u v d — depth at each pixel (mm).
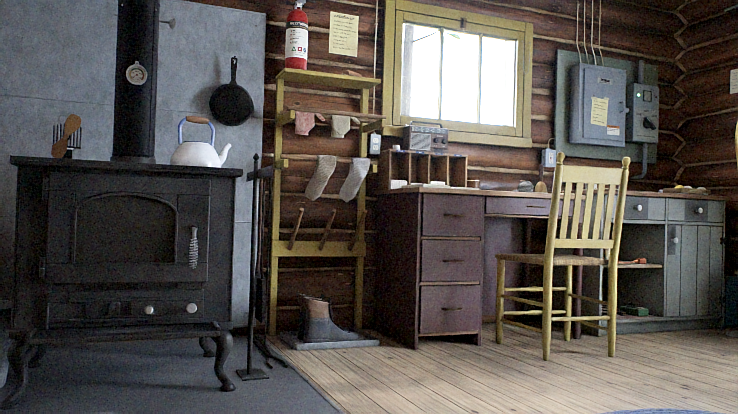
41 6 2636
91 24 2711
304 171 3134
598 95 3700
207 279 2019
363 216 2979
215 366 2046
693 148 4039
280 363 2432
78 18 2691
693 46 4105
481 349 2838
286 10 3102
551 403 2020
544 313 2647
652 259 3498
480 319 2922
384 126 2967
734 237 3787
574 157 3806
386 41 3279
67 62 2673
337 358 2572
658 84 4116
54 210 1827
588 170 2654
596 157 3827
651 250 3507
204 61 2896
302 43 2965
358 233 3066
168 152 2831
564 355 2761
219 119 2876
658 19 4071
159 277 1939
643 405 2028
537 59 3723
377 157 3317
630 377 2397
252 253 2239
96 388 2018
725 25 3851
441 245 2833
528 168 3698
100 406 1835
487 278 3499
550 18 3737
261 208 2306
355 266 3216
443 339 3049
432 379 2279
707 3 3973
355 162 3024
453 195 2859
